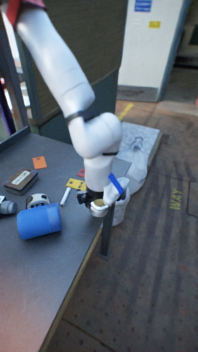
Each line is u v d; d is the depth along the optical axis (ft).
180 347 3.686
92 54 5.418
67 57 1.156
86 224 2.216
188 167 7.386
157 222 5.504
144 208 5.842
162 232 5.281
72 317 3.883
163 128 9.544
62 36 4.085
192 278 4.500
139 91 11.412
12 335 1.534
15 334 1.538
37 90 3.818
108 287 4.260
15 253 1.958
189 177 6.973
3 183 2.642
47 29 1.216
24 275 1.817
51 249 1.993
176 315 3.999
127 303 4.078
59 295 1.712
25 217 1.921
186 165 7.471
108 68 6.703
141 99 11.678
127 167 3.002
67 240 2.067
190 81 14.734
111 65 6.872
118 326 3.821
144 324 3.865
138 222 5.470
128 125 8.681
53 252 1.971
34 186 2.621
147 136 8.042
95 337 3.699
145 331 3.796
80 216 2.293
